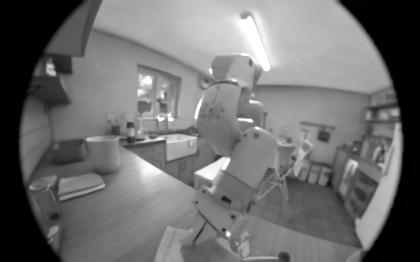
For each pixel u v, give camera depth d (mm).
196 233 184
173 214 323
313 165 2141
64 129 842
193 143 1775
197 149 1940
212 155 2394
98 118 1130
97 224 227
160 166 1386
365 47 600
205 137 207
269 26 866
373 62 711
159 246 212
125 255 177
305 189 1971
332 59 1048
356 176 1255
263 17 768
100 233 206
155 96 1833
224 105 185
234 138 218
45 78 218
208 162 2329
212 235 165
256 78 426
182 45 1374
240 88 204
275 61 1537
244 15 772
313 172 2152
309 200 1634
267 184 2170
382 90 1109
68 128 876
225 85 205
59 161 437
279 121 2758
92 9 122
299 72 1699
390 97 874
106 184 401
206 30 1056
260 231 279
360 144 1291
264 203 1619
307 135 2430
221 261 184
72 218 211
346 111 1864
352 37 588
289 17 689
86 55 840
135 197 367
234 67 292
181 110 2228
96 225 223
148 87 1710
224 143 215
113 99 1229
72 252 134
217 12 787
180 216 319
